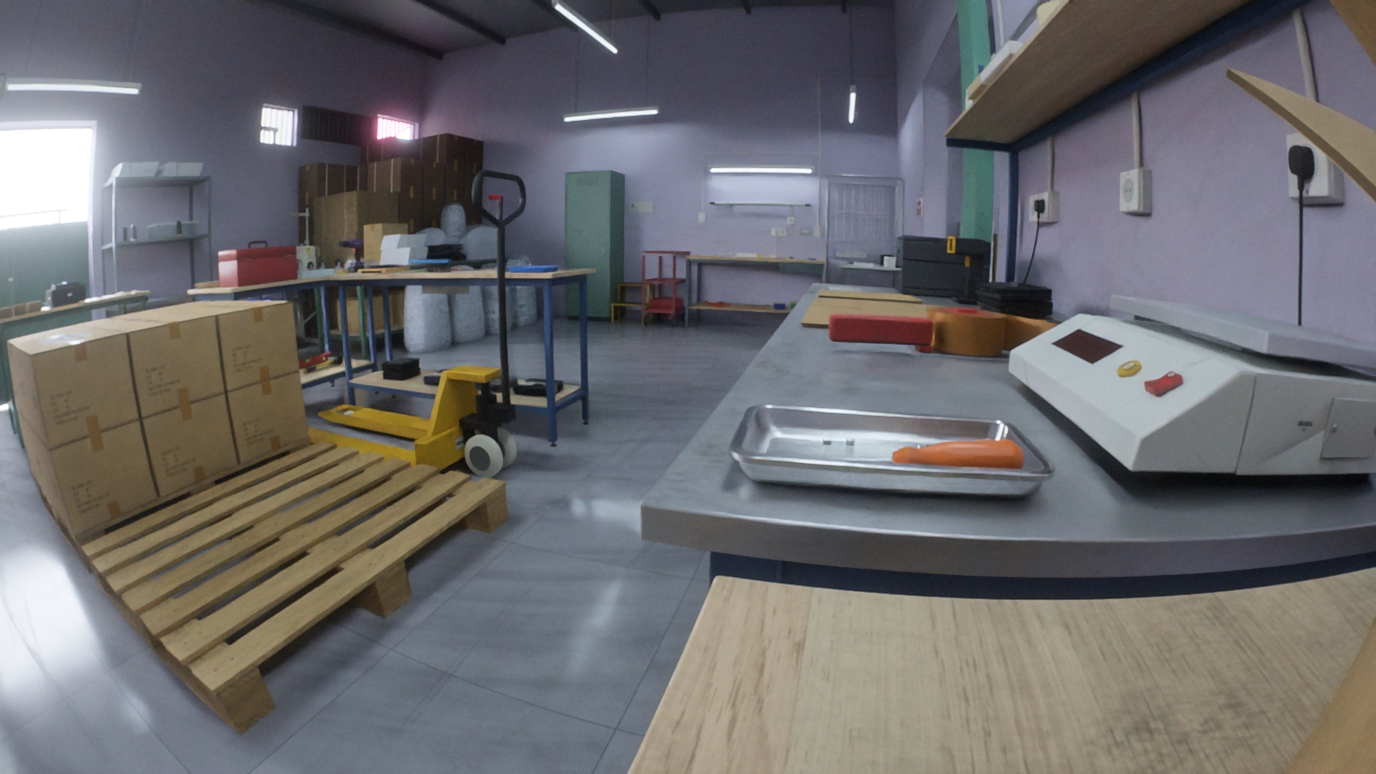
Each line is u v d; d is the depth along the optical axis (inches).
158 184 139.51
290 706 33.63
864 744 4.78
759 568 11.49
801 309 43.93
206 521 50.65
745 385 19.70
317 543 52.11
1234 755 3.06
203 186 161.10
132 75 114.83
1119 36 25.61
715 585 7.88
